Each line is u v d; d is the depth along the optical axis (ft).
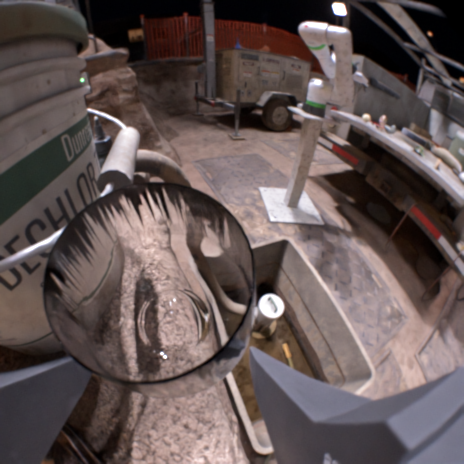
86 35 0.246
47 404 0.189
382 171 3.643
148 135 6.024
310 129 3.516
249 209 5.328
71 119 0.323
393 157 3.837
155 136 6.253
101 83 4.272
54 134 0.286
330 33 1.464
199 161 7.357
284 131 10.184
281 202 5.410
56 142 0.298
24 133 0.226
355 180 6.512
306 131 3.610
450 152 2.416
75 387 0.245
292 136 9.606
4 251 0.273
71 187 0.376
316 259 4.117
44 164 0.288
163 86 11.932
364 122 3.356
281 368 0.187
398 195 3.327
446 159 2.351
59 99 0.249
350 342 1.837
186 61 10.960
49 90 0.235
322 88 2.673
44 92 0.226
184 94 12.447
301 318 2.803
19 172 0.246
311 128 3.492
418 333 2.491
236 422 0.497
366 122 3.443
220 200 5.627
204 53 7.624
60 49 0.213
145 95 11.877
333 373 2.112
